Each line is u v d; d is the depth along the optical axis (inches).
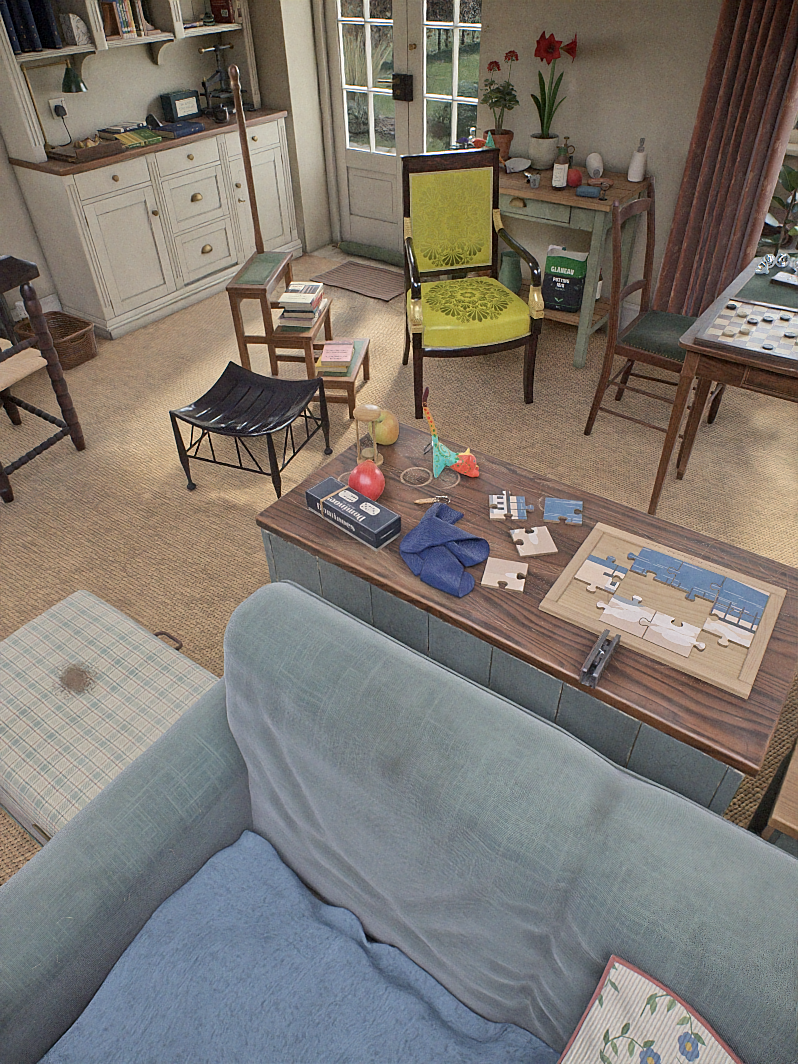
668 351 105.11
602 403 128.68
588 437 120.38
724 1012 31.28
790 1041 29.85
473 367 140.13
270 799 49.59
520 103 136.87
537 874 35.53
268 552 55.63
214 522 105.39
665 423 123.16
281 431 123.95
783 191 147.72
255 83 167.32
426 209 120.67
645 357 106.75
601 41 123.19
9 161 138.63
